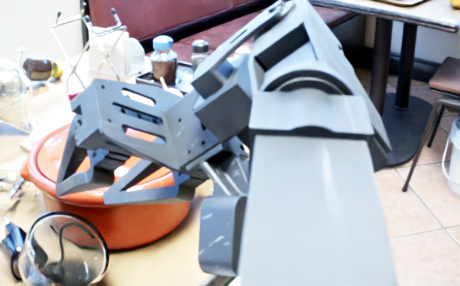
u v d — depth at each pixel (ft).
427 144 7.787
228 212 0.972
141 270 1.907
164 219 2.017
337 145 0.609
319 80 0.706
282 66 0.851
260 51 0.907
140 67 3.837
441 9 5.928
